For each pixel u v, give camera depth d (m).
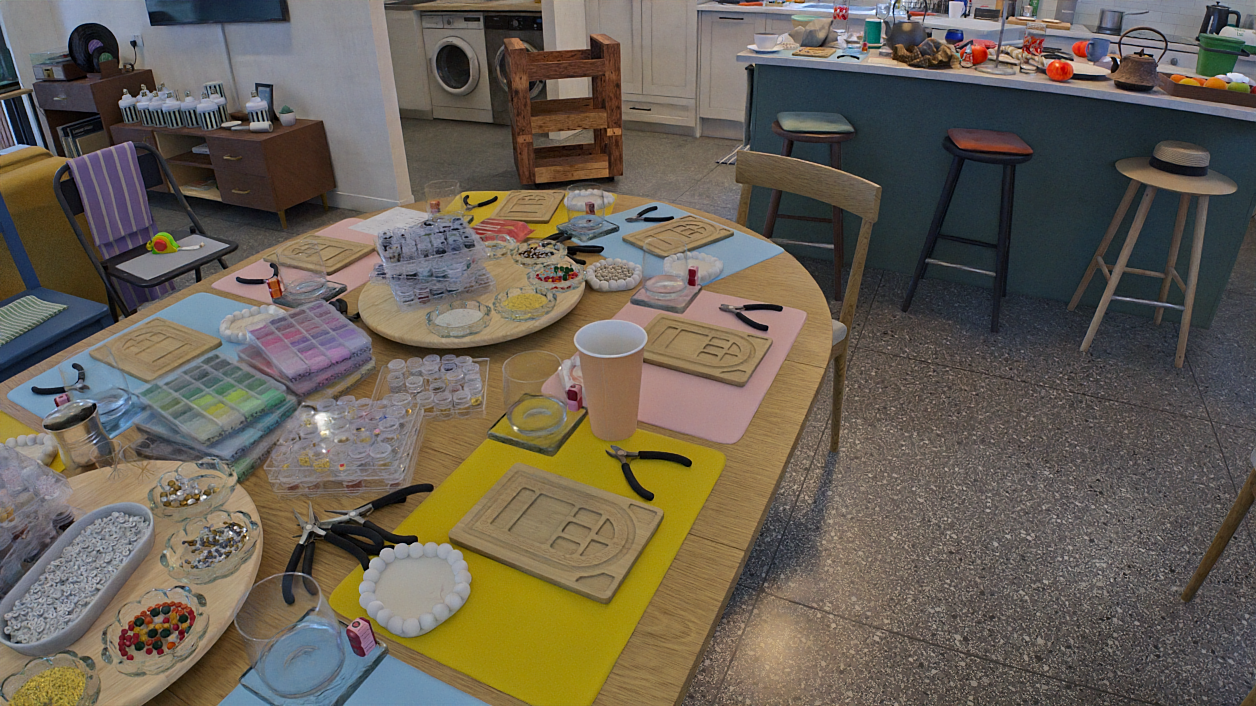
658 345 1.117
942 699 1.362
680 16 4.757
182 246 2.304
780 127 2.715
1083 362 2.451
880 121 2.854
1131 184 2.427
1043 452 2.027
